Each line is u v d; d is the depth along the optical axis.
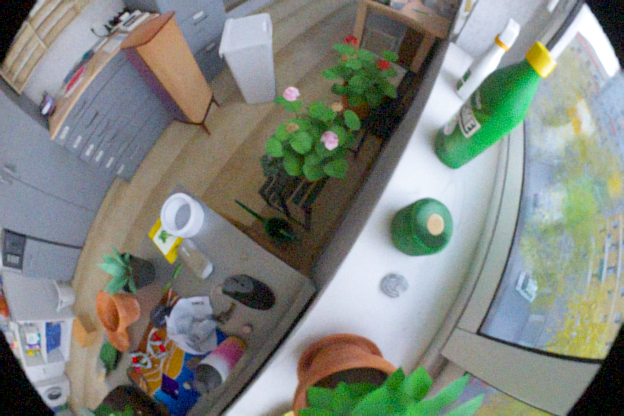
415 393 0.103
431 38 0.946
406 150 0.336
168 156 1.419
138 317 0.416
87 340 0.866
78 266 1.143
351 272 0.286
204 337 0.397
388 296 0.277
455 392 0.089
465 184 0.323
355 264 0.289
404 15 0.876
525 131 0.265
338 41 1.761
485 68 0.278
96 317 1.037
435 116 0.358
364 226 0.305
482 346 0.159
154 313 0.400
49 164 0.651
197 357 0.393
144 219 1.290
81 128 0.727
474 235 0.299
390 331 0.262
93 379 0.792
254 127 1.478
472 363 0.153
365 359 0.165
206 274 0.453
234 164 1.402
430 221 0.234
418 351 0.251
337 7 1.983
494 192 0.310
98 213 1.287
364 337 0.241
